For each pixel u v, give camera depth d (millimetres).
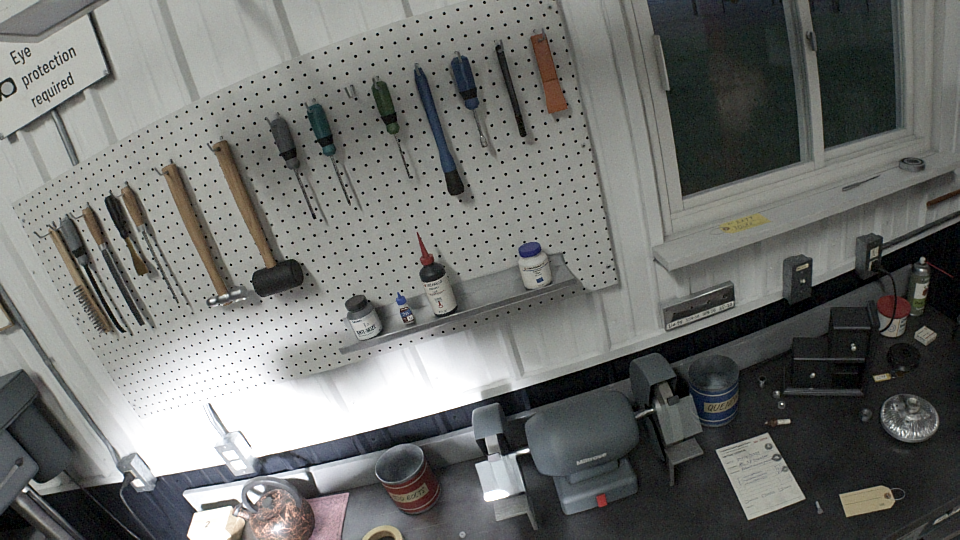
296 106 869
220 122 859
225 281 995
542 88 909
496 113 920
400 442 1281
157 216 915
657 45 926
